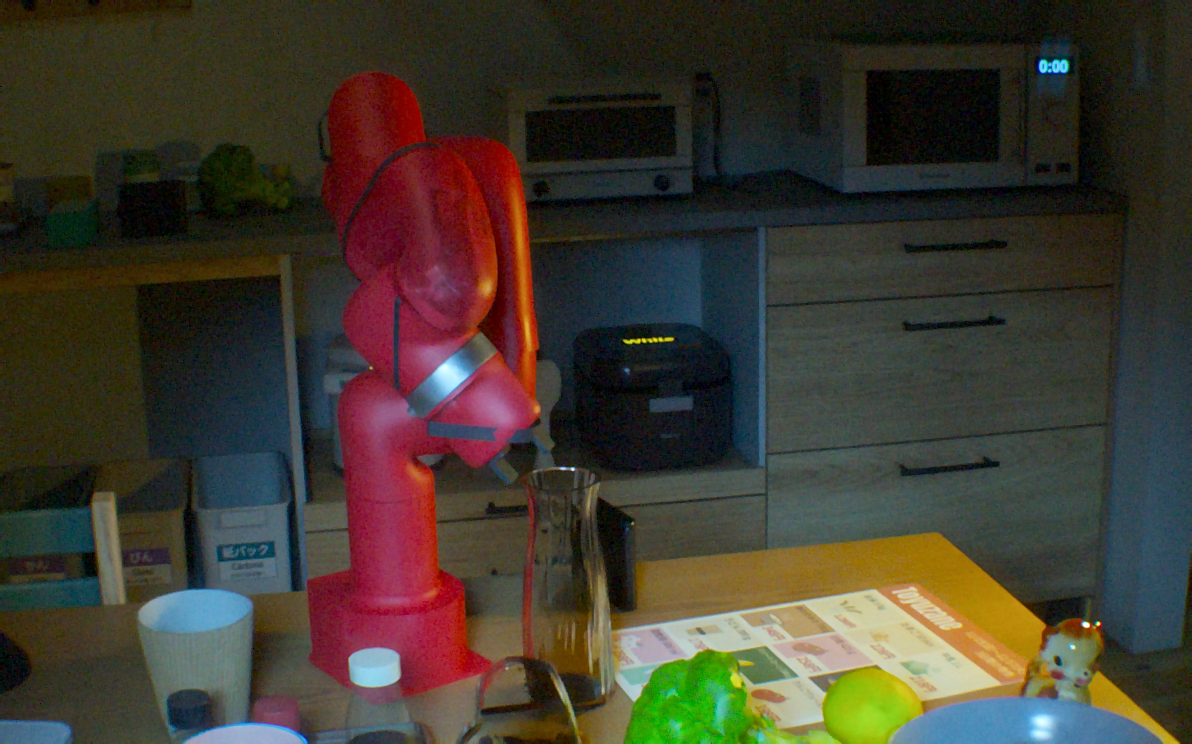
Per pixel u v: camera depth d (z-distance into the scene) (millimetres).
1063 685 1352
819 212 3018
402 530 1507
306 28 3216
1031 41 3209
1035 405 3207
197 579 3417
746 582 1768
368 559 1516
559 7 3302
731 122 3424
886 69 3044
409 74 3276
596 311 3449
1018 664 1537
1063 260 3148
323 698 1510
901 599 1705
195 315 3292
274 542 3016
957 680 1510
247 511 2970
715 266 3353
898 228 3067
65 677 1550
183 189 2894
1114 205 3130
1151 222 3054
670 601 1723
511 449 3291
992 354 3163
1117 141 3158
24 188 3178
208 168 3030
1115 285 3182
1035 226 3120
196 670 1387
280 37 3210
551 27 3308
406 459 1499
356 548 1523
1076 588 3323
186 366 3312
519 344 1499
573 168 3043
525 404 1282
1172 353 3069
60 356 3257
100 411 3298
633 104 3036
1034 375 3192
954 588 1731
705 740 1189
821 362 3099
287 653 1609
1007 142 3122
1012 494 3242
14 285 2801
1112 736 1267
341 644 1532
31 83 3134
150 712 1479
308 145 3270
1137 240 3114
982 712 1308
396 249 1317
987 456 3212
